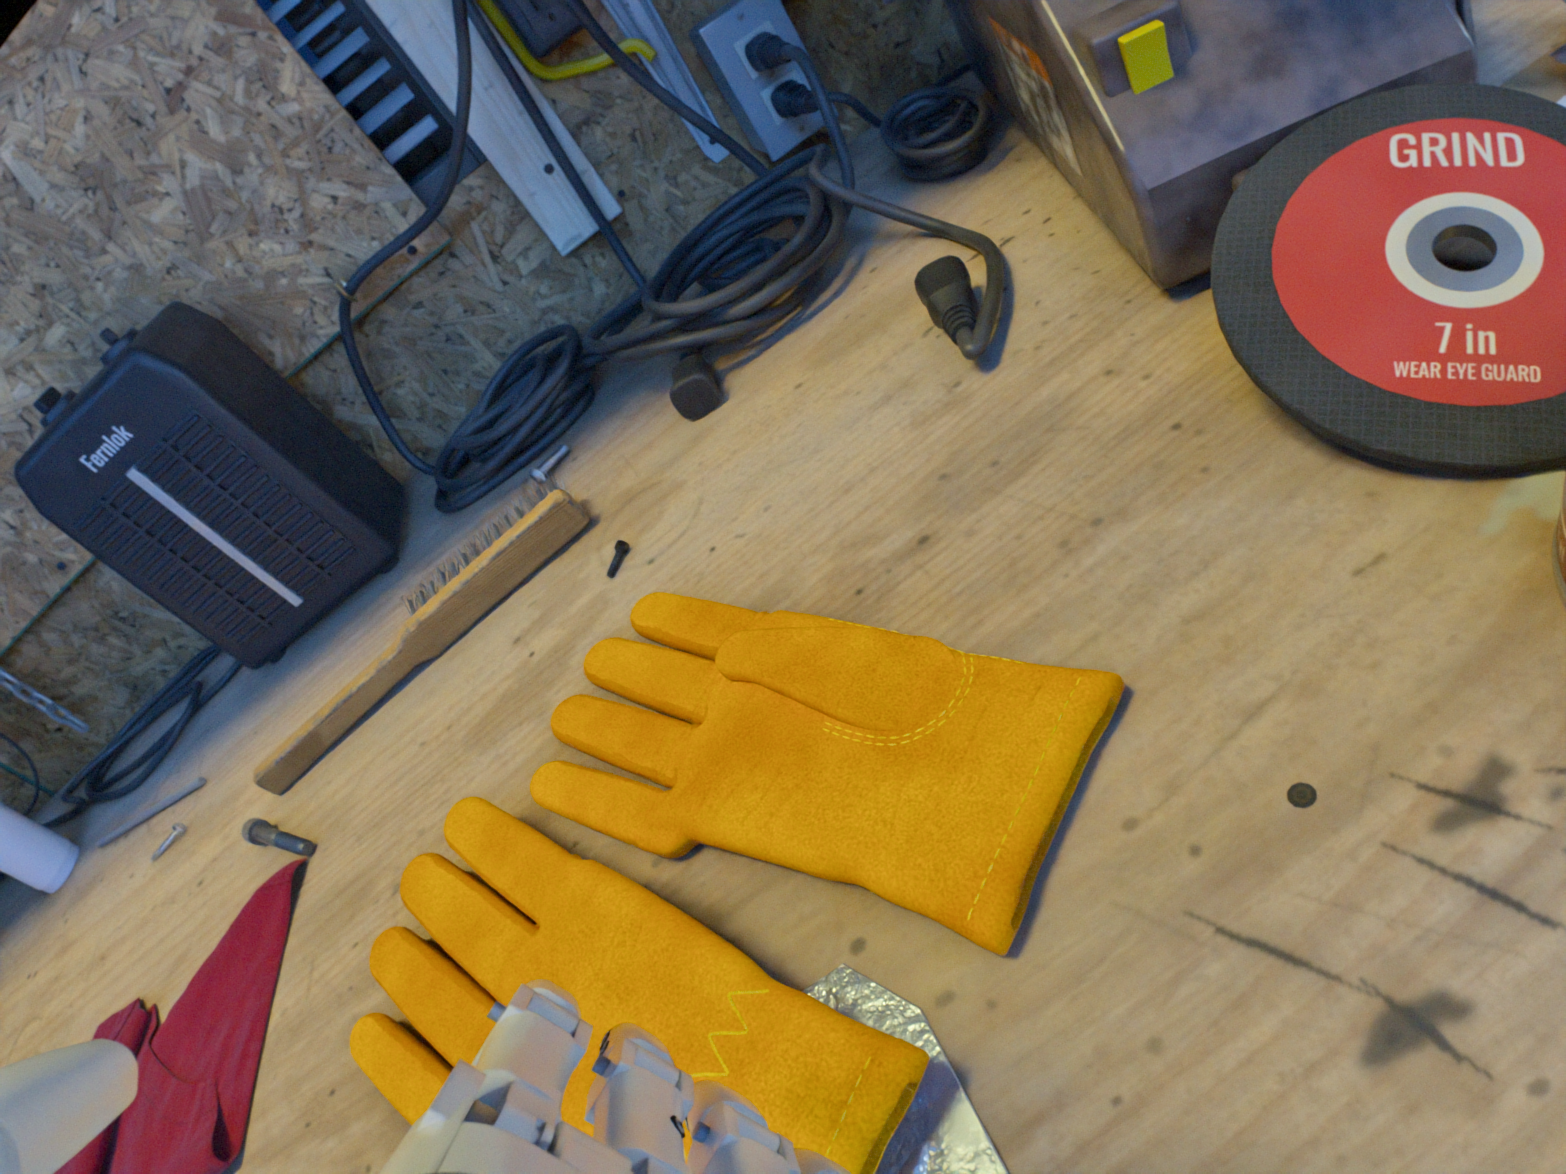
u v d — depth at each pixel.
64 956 0.554
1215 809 0.239
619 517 0.514
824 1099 0.214
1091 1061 0.216
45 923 0.607
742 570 0.420
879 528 0.387
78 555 0.662
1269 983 0.205
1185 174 0.334
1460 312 0.265
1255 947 0.212
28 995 0.552
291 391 0.629
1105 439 0.350
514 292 0.696
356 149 0.585
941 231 0.519
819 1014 0.230
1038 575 0.324
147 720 0.727
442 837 0.410
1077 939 0.237
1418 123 0.293
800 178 0.581
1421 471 0.268
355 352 0.644
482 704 0.463
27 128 0.485
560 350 0.652
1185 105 0.331
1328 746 0.233
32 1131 0.076
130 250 0.561
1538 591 0.226
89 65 0.483
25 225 0.520
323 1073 0.351
